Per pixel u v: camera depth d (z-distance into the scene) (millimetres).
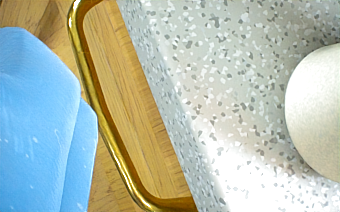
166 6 373
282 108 382
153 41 373
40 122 54
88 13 556
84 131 62
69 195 53
